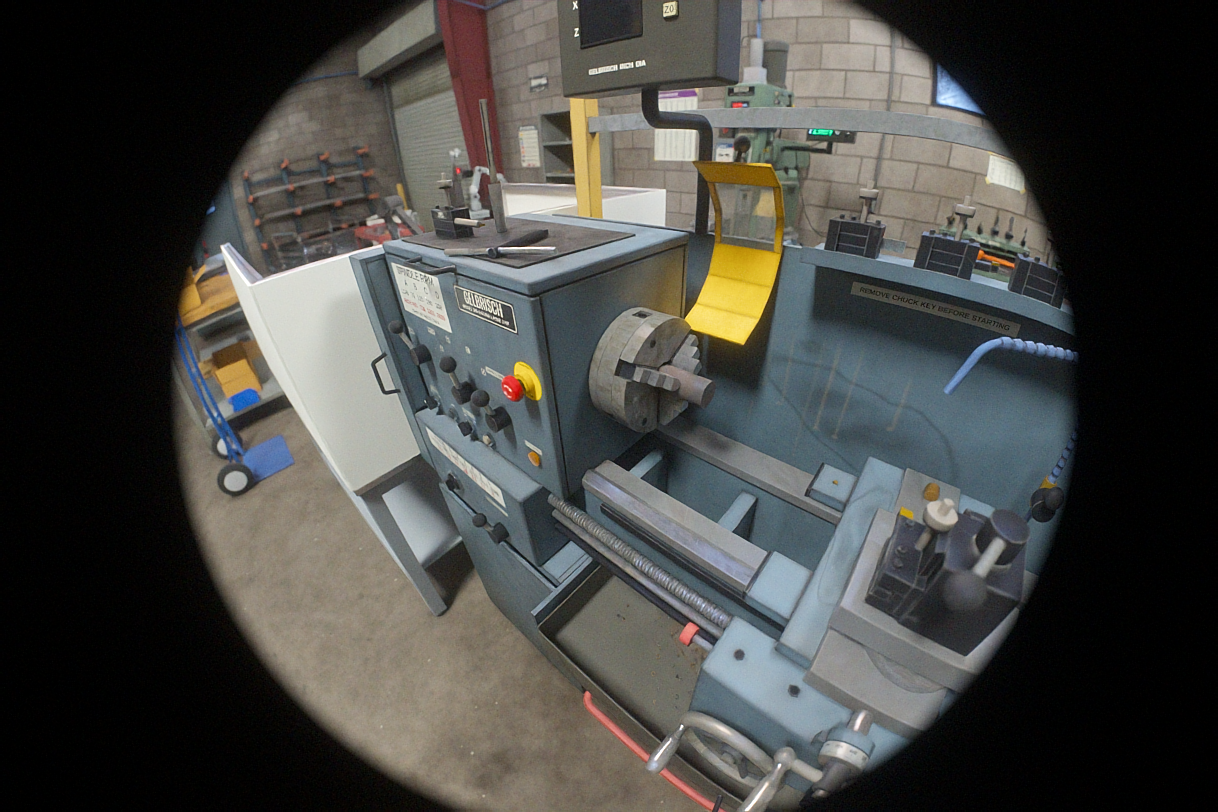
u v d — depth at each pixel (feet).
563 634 2.592
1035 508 1.353
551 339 1.735
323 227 21.250
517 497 2.277
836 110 2.236
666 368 2.047
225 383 7.828
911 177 8.379
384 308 2.576
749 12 8.757
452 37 13.531
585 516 2.291
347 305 2.709
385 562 5.208
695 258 2.698
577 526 2.414
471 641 4.337
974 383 1.889
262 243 19.516
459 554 5.351
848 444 2.543
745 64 9.523
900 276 1.674
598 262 1.795
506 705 3.763
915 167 8.224
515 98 15.195
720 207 2.323
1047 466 1.746
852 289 2.122
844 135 6.666
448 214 2.217
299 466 6.841
